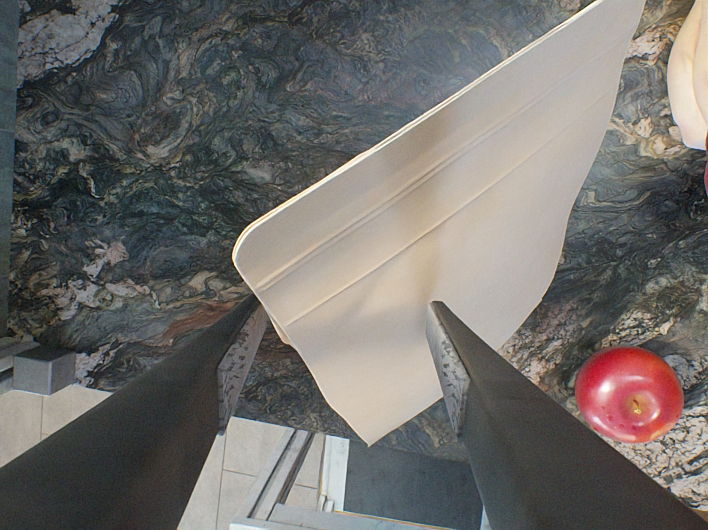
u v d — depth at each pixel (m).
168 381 0.092
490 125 0.124
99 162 0.482
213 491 1.510
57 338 0.512
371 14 0.434
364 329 0.146
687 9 0.404
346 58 0.441
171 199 0.478
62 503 0.060
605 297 0.440
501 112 0.124
